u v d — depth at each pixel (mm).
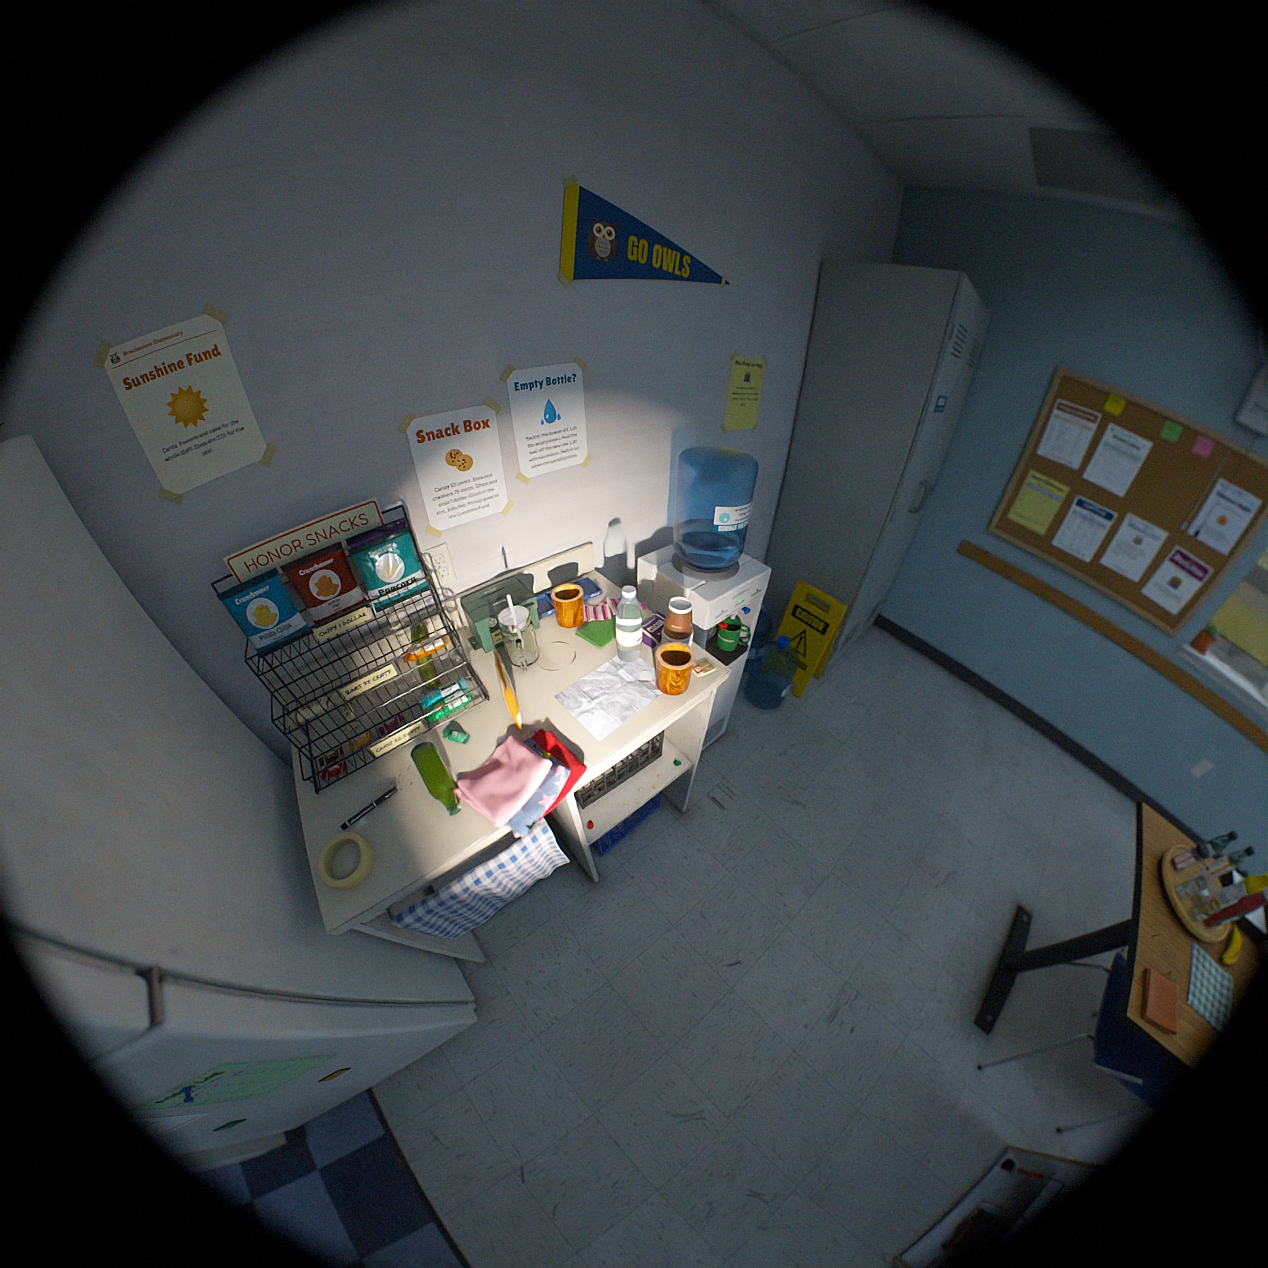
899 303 1025
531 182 536
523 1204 544
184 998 204
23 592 186
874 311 1106
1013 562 1653
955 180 914
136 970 180
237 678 687
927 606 2177
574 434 988
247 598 577
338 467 653
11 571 171
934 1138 605
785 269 1069
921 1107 689
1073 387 1077
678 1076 857
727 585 1143
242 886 408
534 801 675
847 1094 768
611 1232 501
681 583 1144
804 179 861
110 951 157
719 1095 808
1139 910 516
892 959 1079
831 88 608
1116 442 1027
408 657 791
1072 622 1488
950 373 1143
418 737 784
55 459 267
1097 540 1253
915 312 1003
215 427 452
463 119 387
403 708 840
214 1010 229
